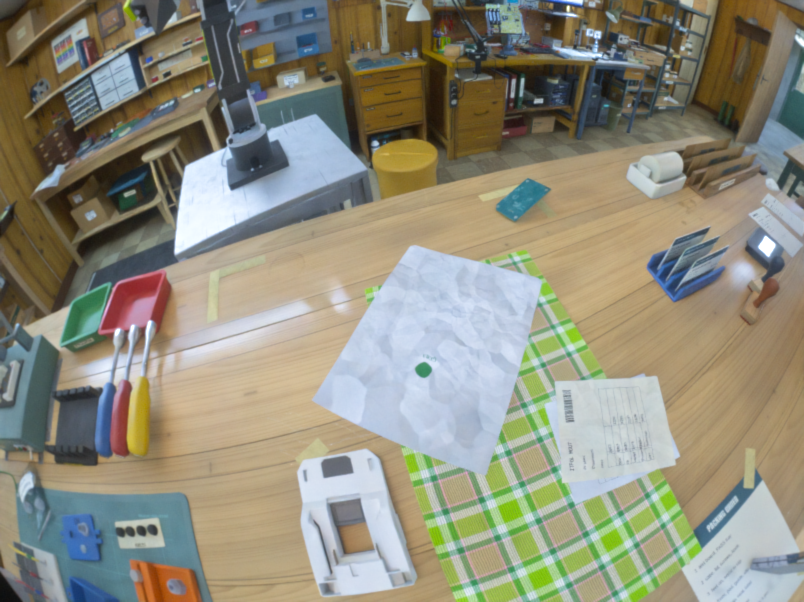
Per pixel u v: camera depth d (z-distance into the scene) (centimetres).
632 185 59.9
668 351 33.7
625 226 50.4
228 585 12.9
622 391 30.2
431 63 249.8
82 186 126.9
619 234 48.9
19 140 67.3
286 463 23.9
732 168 63.5
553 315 37.6
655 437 26.1
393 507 21.6
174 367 28.7
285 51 190.3
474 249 45.7
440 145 256.7
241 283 39.5
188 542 14.6
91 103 115.0
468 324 36.4
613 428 27.2
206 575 12.7
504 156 246.2
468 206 52.7
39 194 91.1
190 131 188.7
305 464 22.8
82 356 25.2
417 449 26.1
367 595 15.7
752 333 34.3
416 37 228.9
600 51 267.3
